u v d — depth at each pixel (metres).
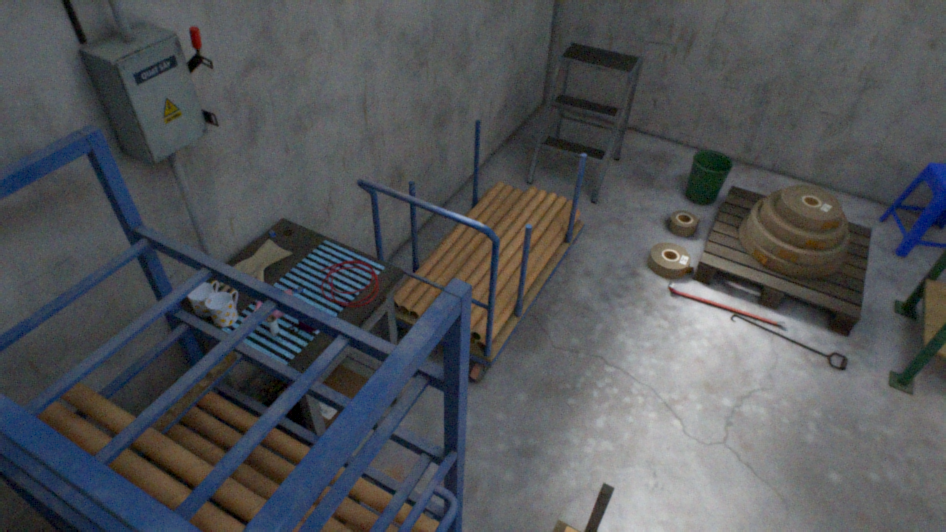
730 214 3.570
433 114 3.218
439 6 2.885
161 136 1.648
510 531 2.338
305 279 2.141
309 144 2.412
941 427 2.731
